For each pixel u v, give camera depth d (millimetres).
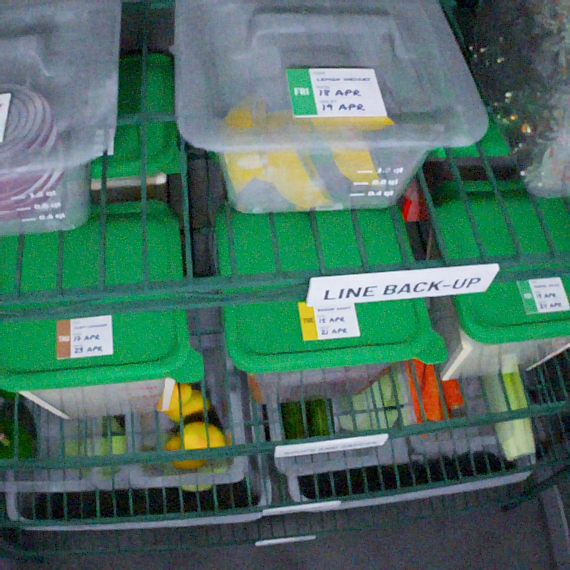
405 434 785
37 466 728
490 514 1621
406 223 1253
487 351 694
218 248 642
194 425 1018
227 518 1226
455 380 1154
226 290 618
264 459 1293
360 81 369
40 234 638
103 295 413
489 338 614
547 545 1580
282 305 618
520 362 764
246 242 650
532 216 697
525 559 1559
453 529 1597
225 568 1512
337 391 747
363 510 1611
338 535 1574
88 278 617
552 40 410
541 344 699
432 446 1511
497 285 647
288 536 1389
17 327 584
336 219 673
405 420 1118
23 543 1490
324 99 359
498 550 1571
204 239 1210
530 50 428
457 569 1542
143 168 459
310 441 750
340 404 1421
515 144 487
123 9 564
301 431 1085
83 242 637
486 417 779
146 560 1505
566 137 415
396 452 1498
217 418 1510
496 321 626
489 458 1494
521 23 445
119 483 1412
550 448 1620
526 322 628
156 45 815
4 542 1201
